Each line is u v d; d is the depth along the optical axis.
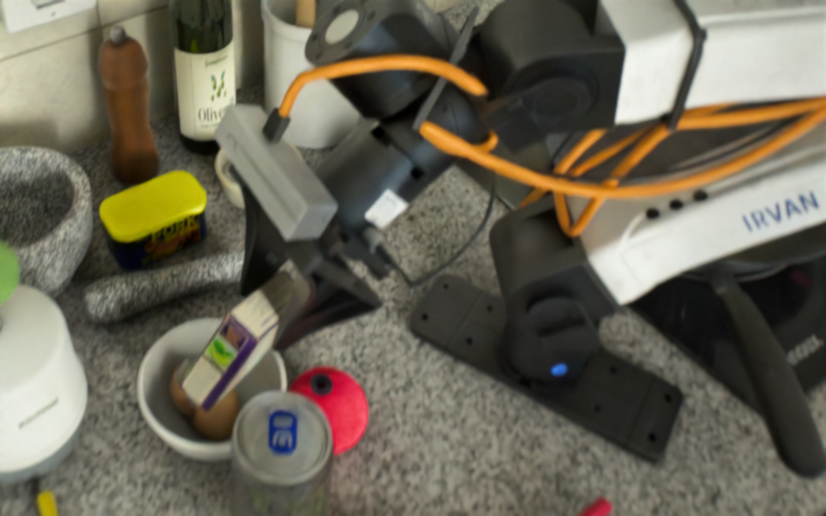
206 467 0.611
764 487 0.585
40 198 0.776
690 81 0.455
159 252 0.761
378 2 0.475
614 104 0.465
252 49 0.947
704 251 0.543
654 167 0.824
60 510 0.590
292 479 0.440
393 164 0.502
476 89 0.462
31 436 0.572
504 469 0.602
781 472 0.593
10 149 0.755
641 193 0.482
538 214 0.596
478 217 0.795
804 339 0.670
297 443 0.460
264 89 0.890
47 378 0.557
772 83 0.459
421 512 0.580
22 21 0.753
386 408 0.643
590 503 0.581
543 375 0.628
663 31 0.449
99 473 0.611
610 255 0.544
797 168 0.501
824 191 0.503
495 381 0.658
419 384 0.658
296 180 0.453
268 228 0.562
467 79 0.450
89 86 0.856
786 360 0.582
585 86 0.453
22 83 0.813
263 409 0.476
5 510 0.592
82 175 0.727
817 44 0.441
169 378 0.650
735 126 0.842
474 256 0.758
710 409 0.632
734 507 0.575
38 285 0.685
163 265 0.763
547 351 0.612
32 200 0.778
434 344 0.681
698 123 0.476
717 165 0.534
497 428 0.627
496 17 0.500
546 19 0.474
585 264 0.545
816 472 0.516
